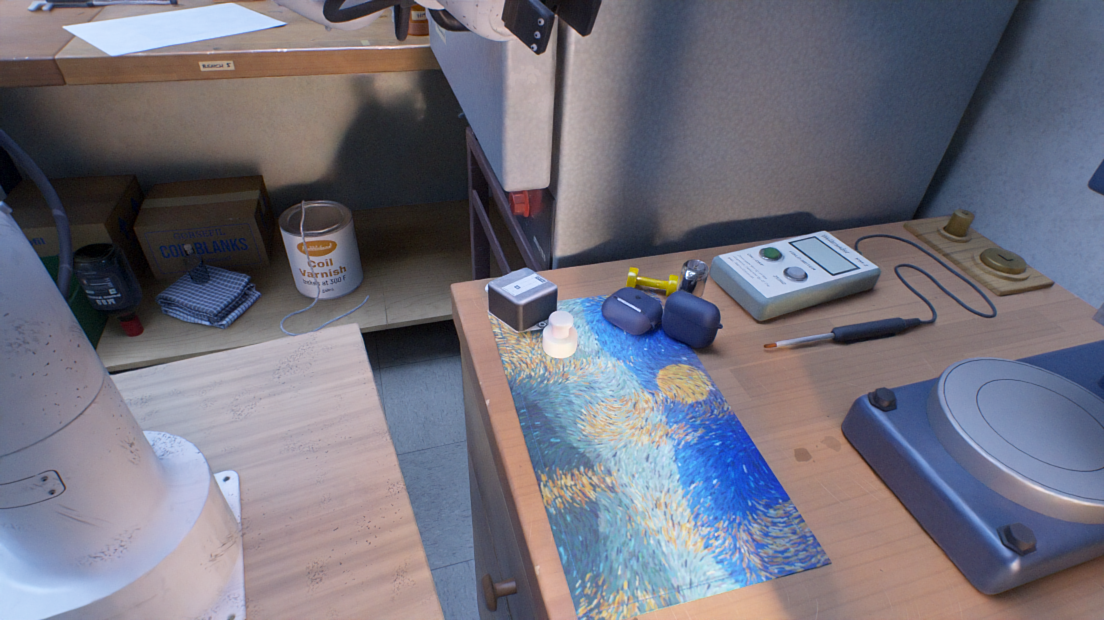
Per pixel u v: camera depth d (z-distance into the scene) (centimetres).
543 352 54.6
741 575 39.1
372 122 182.4
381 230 182.1
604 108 58.8
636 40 55.5
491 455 55.1
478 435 62.8
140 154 168.5
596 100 58.0
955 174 81.8
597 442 47.0
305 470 48.0
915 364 56.4
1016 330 61.3
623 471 45.0
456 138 193.6
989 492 40.0
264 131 174.7
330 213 151.5
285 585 40.8
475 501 77.8
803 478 45.6
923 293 65.5
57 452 28.9
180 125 167.1
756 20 57.9
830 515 43.2
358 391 54.8
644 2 53.6
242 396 53.6
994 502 39.4
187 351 137.8
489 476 59.0
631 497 43.3
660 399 50.9
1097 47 64.1
